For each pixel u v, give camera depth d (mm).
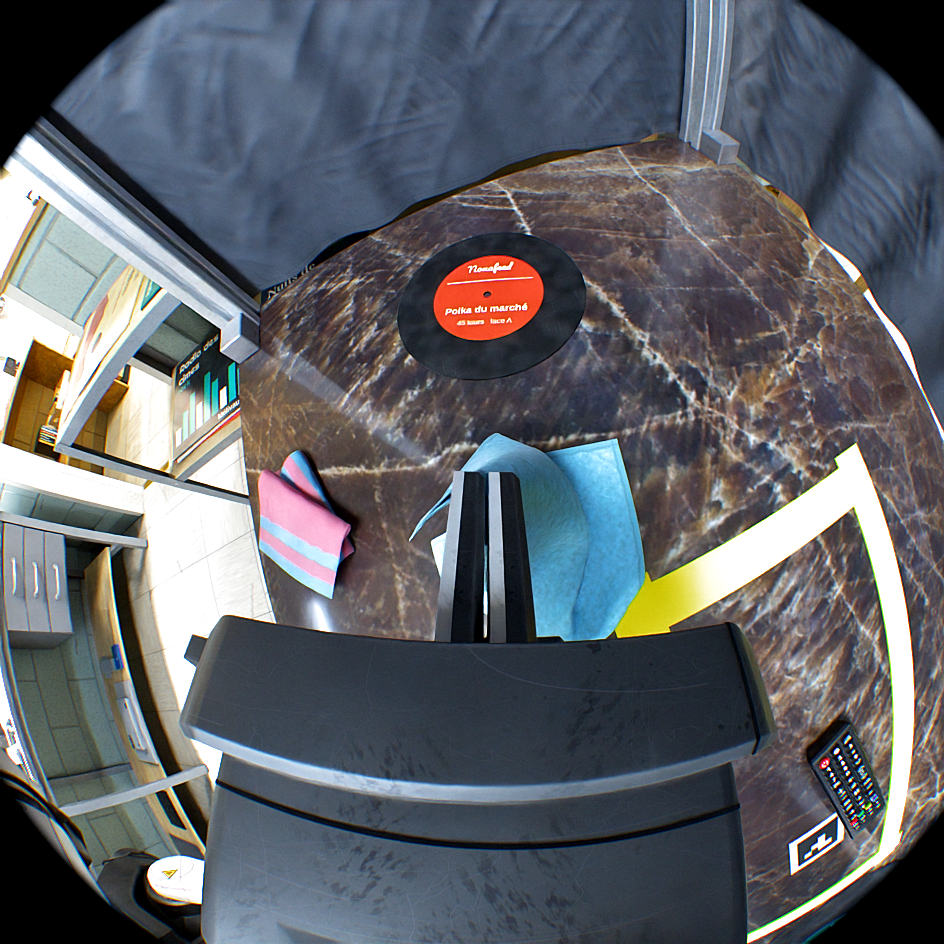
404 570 274
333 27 133
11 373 828
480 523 92
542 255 309
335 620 277
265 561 305
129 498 1316
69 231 305
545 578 235
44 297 363
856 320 224
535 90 261
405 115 254
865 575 185
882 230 163
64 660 889
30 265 273
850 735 138
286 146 241
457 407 294
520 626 67
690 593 224
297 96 185
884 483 193
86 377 386
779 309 248
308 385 337
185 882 119
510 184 347
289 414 335
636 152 325
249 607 1111
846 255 232
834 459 213
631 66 218
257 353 371
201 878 137
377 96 224
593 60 216
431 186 354
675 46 187
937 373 160
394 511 286
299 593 290
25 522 658
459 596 72
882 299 206
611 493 251
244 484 1228
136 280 408
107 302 454
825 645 184
